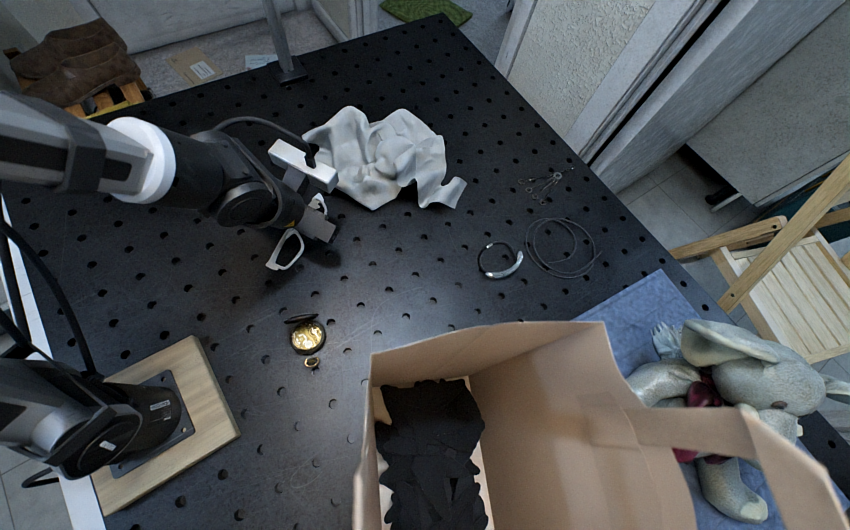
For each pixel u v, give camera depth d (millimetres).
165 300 489
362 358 490
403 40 756
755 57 939
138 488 390
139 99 998
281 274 523
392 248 561
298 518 411
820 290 1026
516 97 728
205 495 409
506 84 740
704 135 1509
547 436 283
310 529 409
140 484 392
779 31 856
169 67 1599
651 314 565
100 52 970
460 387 461
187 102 625
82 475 292
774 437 122
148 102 615
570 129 889
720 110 1348
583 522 238
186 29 1636
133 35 1543
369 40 743
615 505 208
